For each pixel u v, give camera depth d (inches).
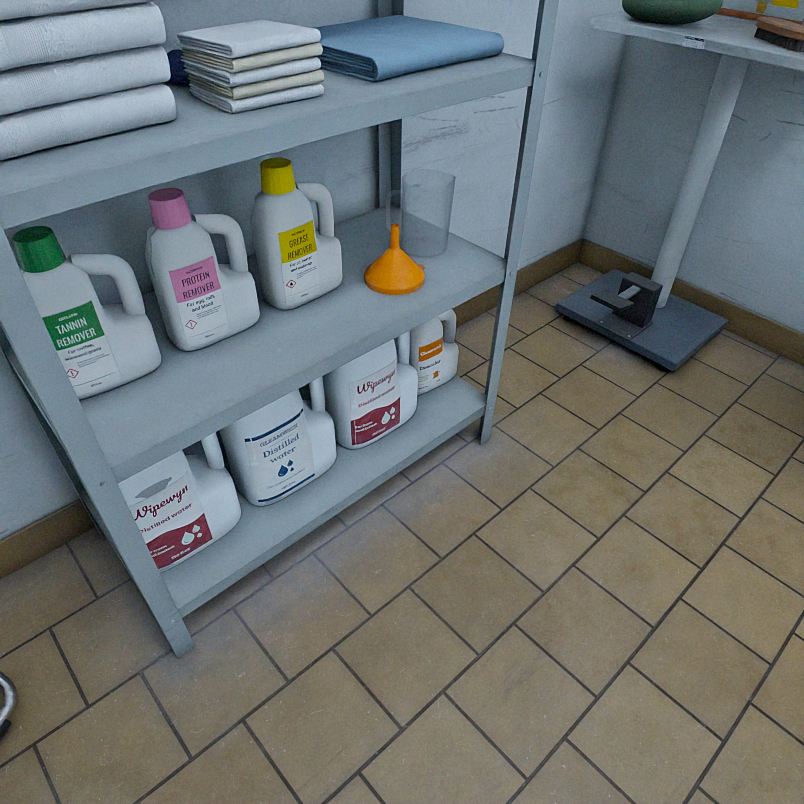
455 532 53.16
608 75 71.87
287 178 37.37
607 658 44.56
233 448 44.19
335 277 44.13
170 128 27.21
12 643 44.61
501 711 41.63
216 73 28.47
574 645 45.33
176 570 43.61
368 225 53.18
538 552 51.66
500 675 43.57
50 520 49.19
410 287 44.37
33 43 22.34
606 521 54.20
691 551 51.80
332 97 31.18
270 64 28.59
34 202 22.41
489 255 49.26
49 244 29.88
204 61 28.86
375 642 45.40
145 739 39.80
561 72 65.49
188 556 44.06
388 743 39.97
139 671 43.33
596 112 74.18
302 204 38.78
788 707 41.68
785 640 45.54
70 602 47.36
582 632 46.13
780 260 68.84
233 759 39.02
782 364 72.23
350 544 52.08
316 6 42.66
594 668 43.98
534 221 77.24
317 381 47.26
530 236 78.42
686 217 68.56
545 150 70.94
